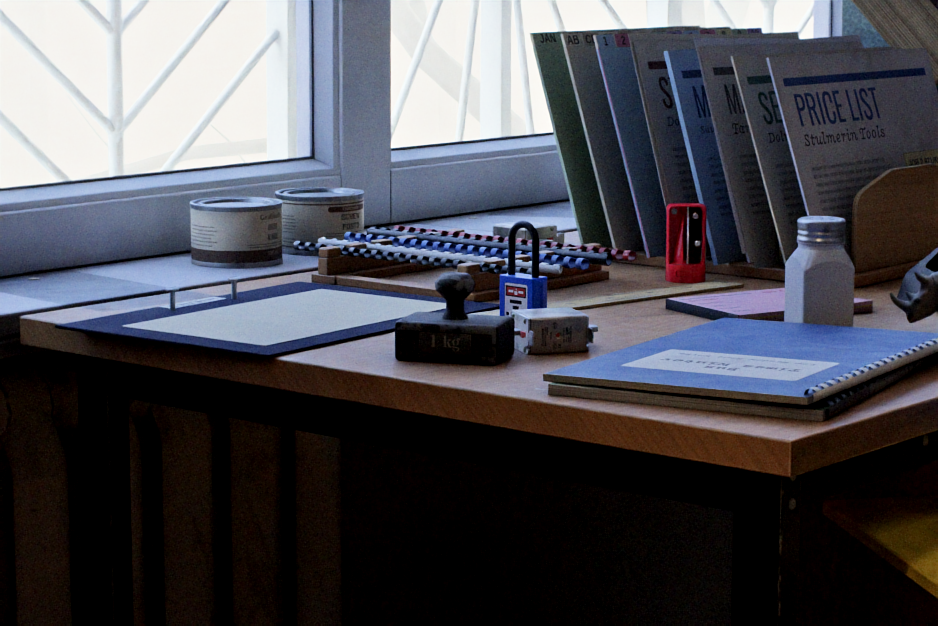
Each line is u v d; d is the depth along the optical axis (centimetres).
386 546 281.3
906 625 255.2
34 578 221.2
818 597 262.1
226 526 260.5
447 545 290.0
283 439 266.1
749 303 208.4
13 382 221.3
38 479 220.1
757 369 173.1
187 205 245.9
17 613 221.7
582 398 170.6
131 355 197.0
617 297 215.5
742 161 229.6
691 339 186.7
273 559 245.1
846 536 258.9
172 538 235.2
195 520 236.0
